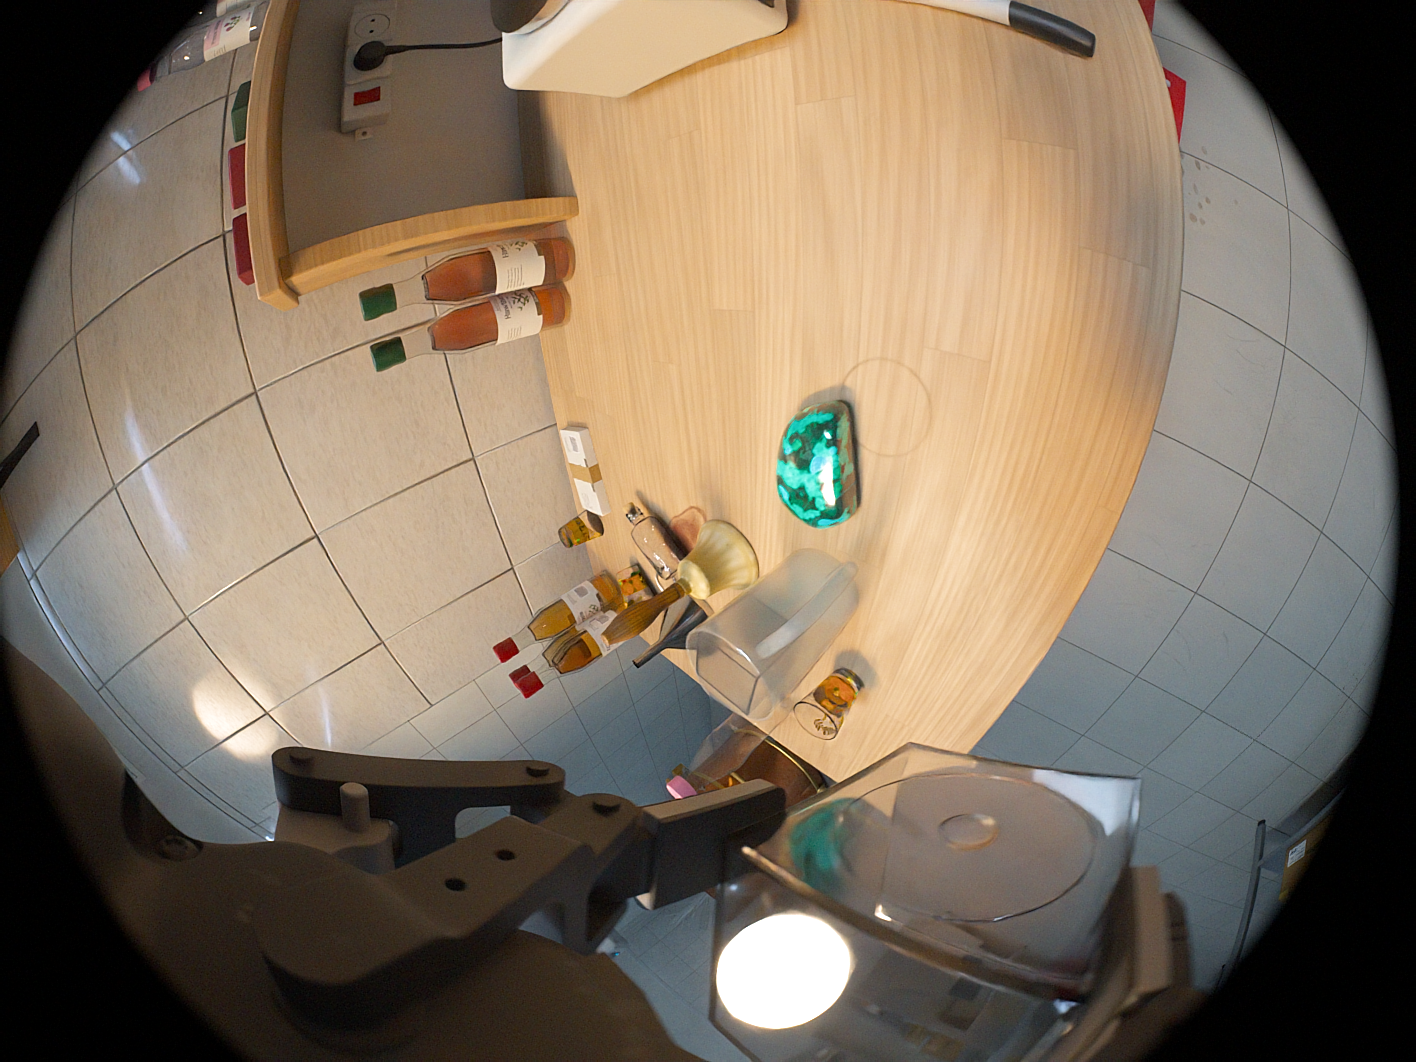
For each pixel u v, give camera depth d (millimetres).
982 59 90
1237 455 377
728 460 378
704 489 421
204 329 217
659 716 1180
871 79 138
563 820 56
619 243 346
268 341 290
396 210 315
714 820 70
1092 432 155
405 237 259
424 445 491
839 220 207
